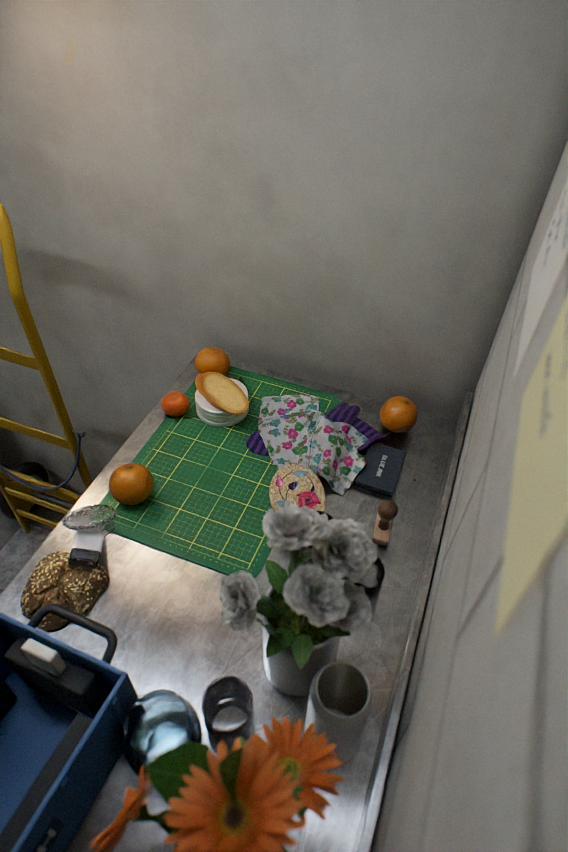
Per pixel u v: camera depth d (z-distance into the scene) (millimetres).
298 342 1162
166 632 793
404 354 1086
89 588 814
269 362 1230
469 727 302
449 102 779
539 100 742
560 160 762
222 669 760
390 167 864
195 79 883
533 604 248
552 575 233
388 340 1077
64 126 1023
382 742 644
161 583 845
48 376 1225
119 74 922
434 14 722
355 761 690
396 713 654
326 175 908
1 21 936
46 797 546
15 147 1093
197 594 835
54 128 1033
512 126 771
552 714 188
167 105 927
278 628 648
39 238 1231
